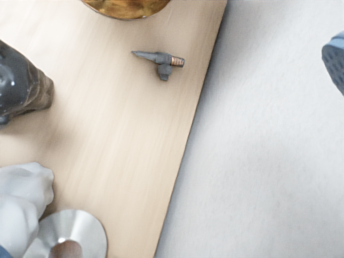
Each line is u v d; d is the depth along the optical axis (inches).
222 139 9.25
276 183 6.46
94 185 9.43
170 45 11.27
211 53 11.93
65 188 9.10
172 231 9.94
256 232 6.45
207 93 11.62
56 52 9.64
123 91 10.28
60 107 9.42
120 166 9.83
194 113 11.20
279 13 9.01
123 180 9.80
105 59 10.22
